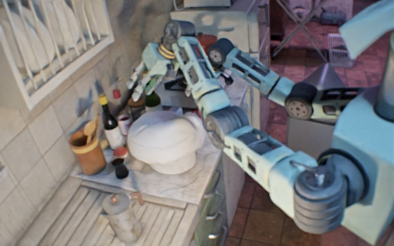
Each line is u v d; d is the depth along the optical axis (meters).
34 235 1.032
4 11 0.719
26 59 0.819
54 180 1.206
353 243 1.771
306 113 0.940
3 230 0.951
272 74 0.982
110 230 1.049
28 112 1.042
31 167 1.079
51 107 1.155
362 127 0.554
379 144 0.511
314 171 0.522
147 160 1.112
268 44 2.404
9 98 0.778
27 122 1.043
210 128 0.797
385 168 0.486
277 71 3.639
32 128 1.069
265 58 2.032
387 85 0.539
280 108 3.031
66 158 1.269
